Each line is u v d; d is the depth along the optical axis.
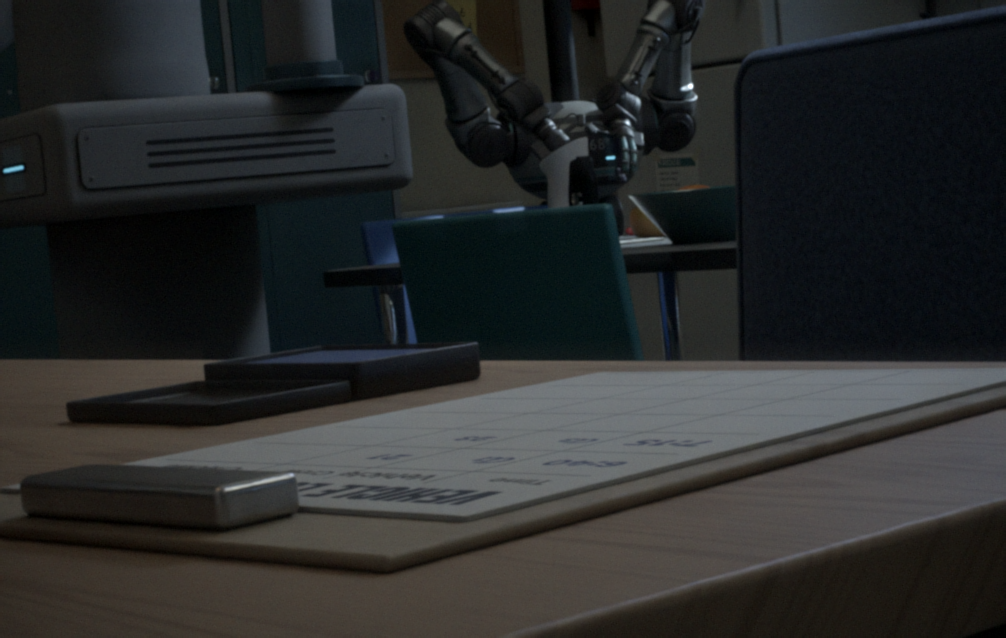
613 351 2.346
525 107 3.404
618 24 5.015
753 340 1.366
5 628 0.409
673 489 0.497
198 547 0.475
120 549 0.498
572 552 0.434
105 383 1.067
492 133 3.617
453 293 2.532
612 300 2.325
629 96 3.574
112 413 0.833
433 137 5.069
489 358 2.514
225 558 0.470
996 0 4.894
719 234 2.623
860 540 0.419
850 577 0.415
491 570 0.422
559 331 2.406
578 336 2.383
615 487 0.496
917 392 0.622
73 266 1.589
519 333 2.460
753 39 4.673
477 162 3.635
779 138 1.334
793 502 0.472
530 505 0.478
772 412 0.606
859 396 0.627
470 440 0.608
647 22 3.603
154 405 0.809
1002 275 1.171
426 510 0.477
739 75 1.384
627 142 3.507
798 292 1.315
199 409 0.787
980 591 0.443
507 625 0.366
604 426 0.611
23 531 0.528
